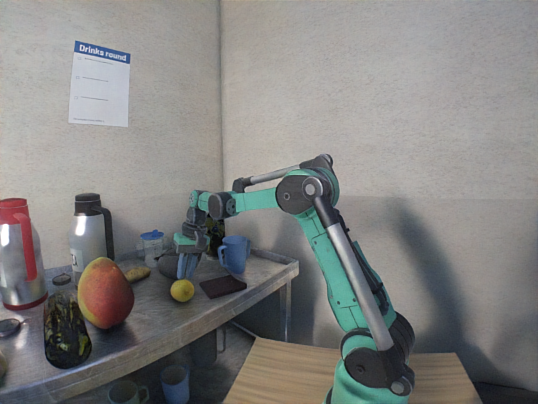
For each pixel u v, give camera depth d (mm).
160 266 582
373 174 698
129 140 845
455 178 538
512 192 436
